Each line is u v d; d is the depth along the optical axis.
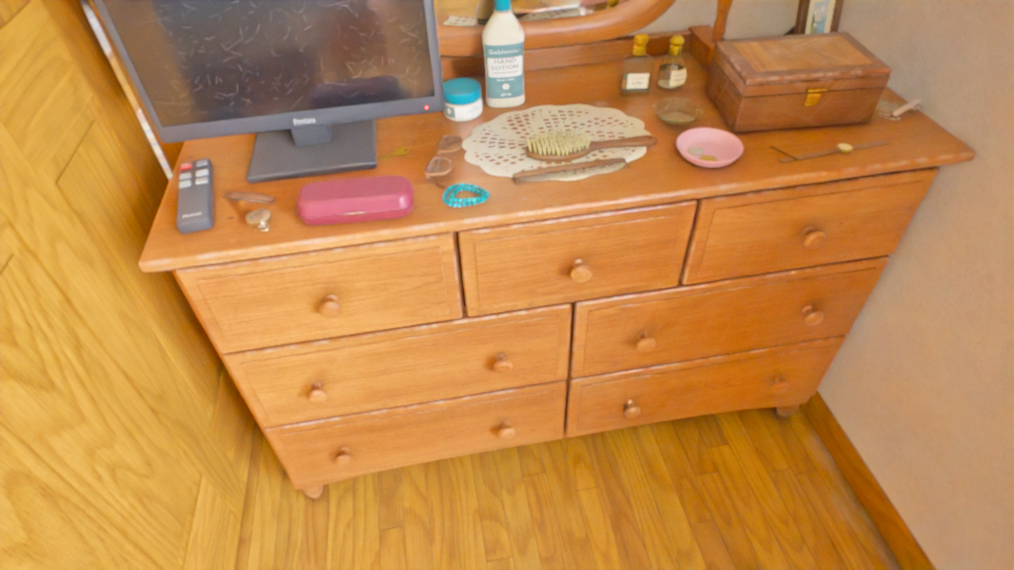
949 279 1.059
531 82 1.157
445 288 0.972
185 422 1.173
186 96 0.891
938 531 1.168
